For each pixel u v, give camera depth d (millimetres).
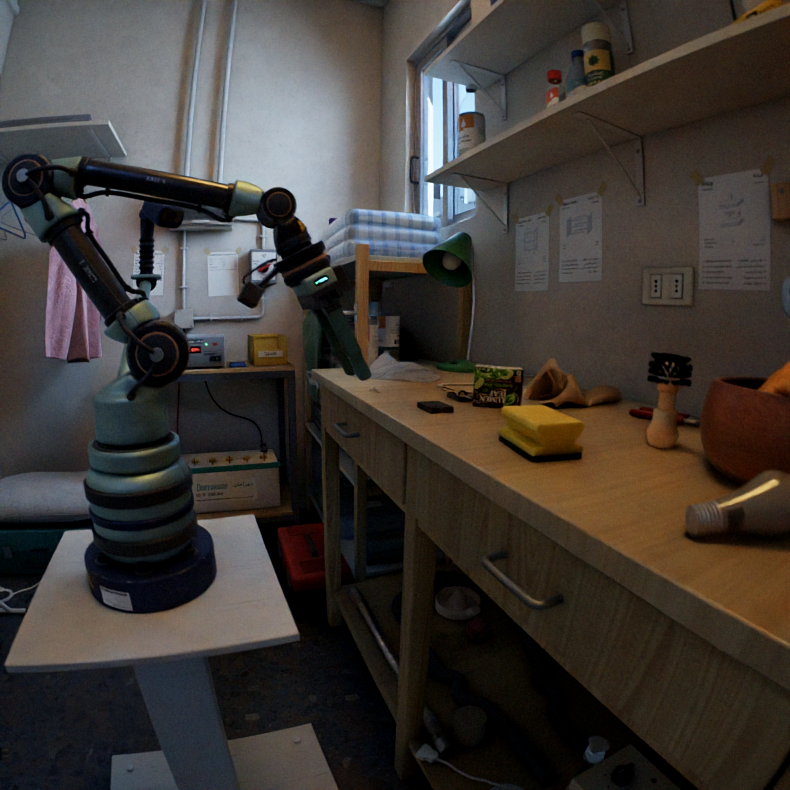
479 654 1090
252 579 556
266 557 615
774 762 169
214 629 449
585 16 825
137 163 1807
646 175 792
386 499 2037
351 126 2130
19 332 1736
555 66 981
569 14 830
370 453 899
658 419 544
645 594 270
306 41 1959
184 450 2116
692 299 727
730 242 639
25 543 1444
